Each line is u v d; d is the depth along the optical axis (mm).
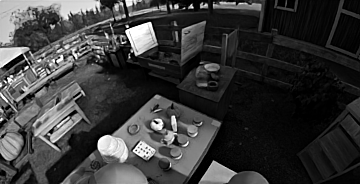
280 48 3491
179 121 1022
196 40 1971
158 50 2998
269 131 1528
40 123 1269
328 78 1001
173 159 772
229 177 652
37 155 1378
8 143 1014
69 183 304
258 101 2015
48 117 1373
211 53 3665
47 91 3311
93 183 200
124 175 204
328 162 777
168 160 708
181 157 779
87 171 351
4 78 3754
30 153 1330
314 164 952
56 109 1541
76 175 352
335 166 604
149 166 742
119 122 1982
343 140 724
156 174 697
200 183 651
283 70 2611
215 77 1223
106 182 182
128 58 3702
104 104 2396
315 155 899
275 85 2163
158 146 859
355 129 469
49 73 3279
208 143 840
